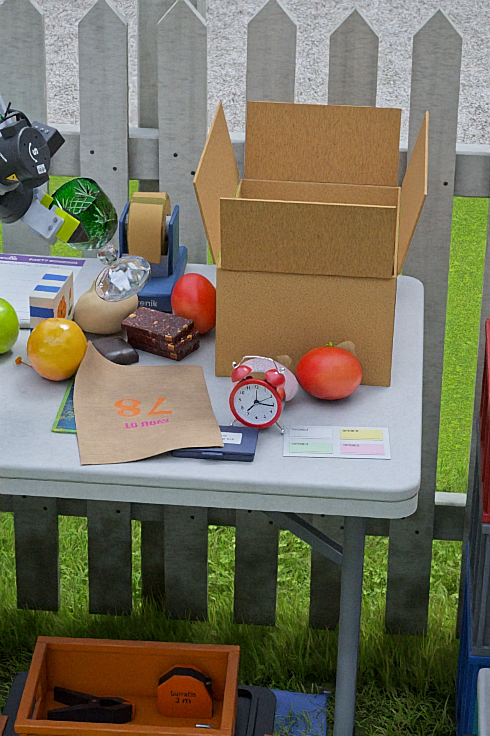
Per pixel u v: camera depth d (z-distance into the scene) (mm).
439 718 2909
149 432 2214
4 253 2785
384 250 2247
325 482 2132
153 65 2692
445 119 2629
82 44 2628
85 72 2646
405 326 2500
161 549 3062
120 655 2588
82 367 2312
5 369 2366
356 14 2573
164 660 2588
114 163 2704
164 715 2576
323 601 3012
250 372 2233
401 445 2212
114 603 3050
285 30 2592
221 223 2243
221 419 2260
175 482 2143
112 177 2714
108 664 2596
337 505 2140
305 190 2553
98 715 2551
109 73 2644
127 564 3014
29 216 2132
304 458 2180
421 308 2554
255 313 2315
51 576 3038
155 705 2600
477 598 2562
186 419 2235
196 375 2357
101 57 2634
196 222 2734
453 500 2939
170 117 2665
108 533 2990
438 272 2735
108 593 3042
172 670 2568
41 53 2639
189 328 2398
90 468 2151
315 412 2280
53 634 3051
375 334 2313
